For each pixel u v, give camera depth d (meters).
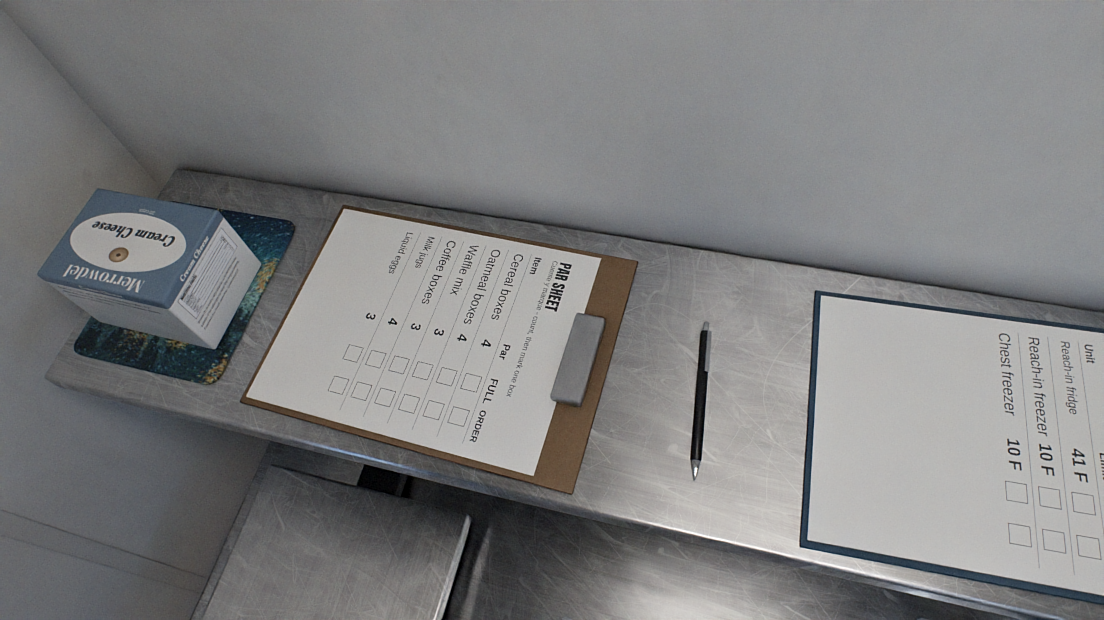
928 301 0.632
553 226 0.713
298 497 0.956
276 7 0.558
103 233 0.645
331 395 0.639
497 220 0.723
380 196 0.758
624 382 0.622
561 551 0.959
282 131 0.701
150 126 0.755
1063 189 0.513
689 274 0.670
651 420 0.603
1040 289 0.614
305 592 0.894
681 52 0.498
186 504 1.010
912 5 0.424
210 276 0.650
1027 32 0.419
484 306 0.670
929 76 0.462
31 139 0.696
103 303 0.646
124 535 0.903
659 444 0.592
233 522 1.024
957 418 0.573
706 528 0.555
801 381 0.607
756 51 0.481
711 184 0.608
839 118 0.512
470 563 0.962
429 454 0.604
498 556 0.963
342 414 0.629
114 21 0.622
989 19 0.418
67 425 0.793
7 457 0.727
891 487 0.552
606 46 0.510
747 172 0.584
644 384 0.620
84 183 0.763
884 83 0.476
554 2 0.489
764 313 0.642
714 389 0.611
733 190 0.608
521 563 0.956
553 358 0.636
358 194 0.766
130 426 0.884
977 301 0.627
